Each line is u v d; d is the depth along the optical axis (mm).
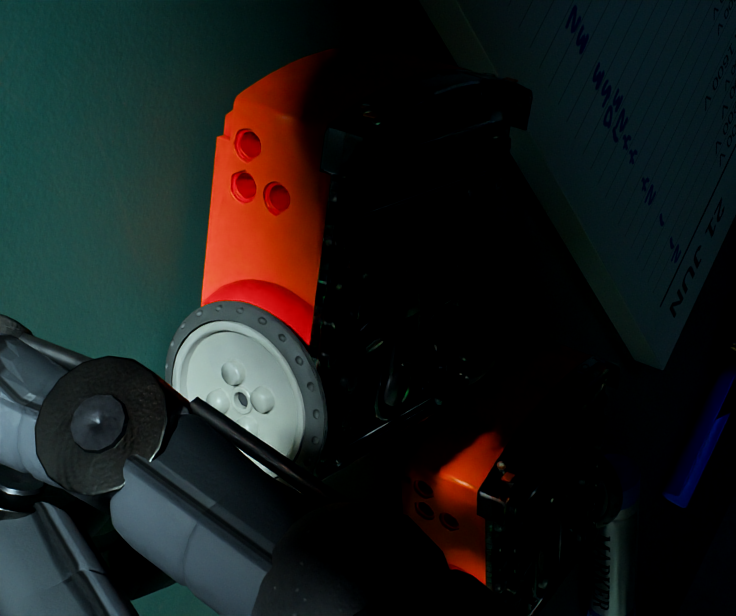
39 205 239
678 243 488
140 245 265
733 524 745
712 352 613
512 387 387
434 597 120
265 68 280
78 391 139
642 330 487
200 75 264
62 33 231
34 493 152
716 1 442
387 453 381
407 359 297
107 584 138
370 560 123
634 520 528
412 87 264
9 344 147
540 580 417
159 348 281
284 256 264
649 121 428
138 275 268
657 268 478
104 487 134
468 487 367
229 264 272
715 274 579
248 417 275
